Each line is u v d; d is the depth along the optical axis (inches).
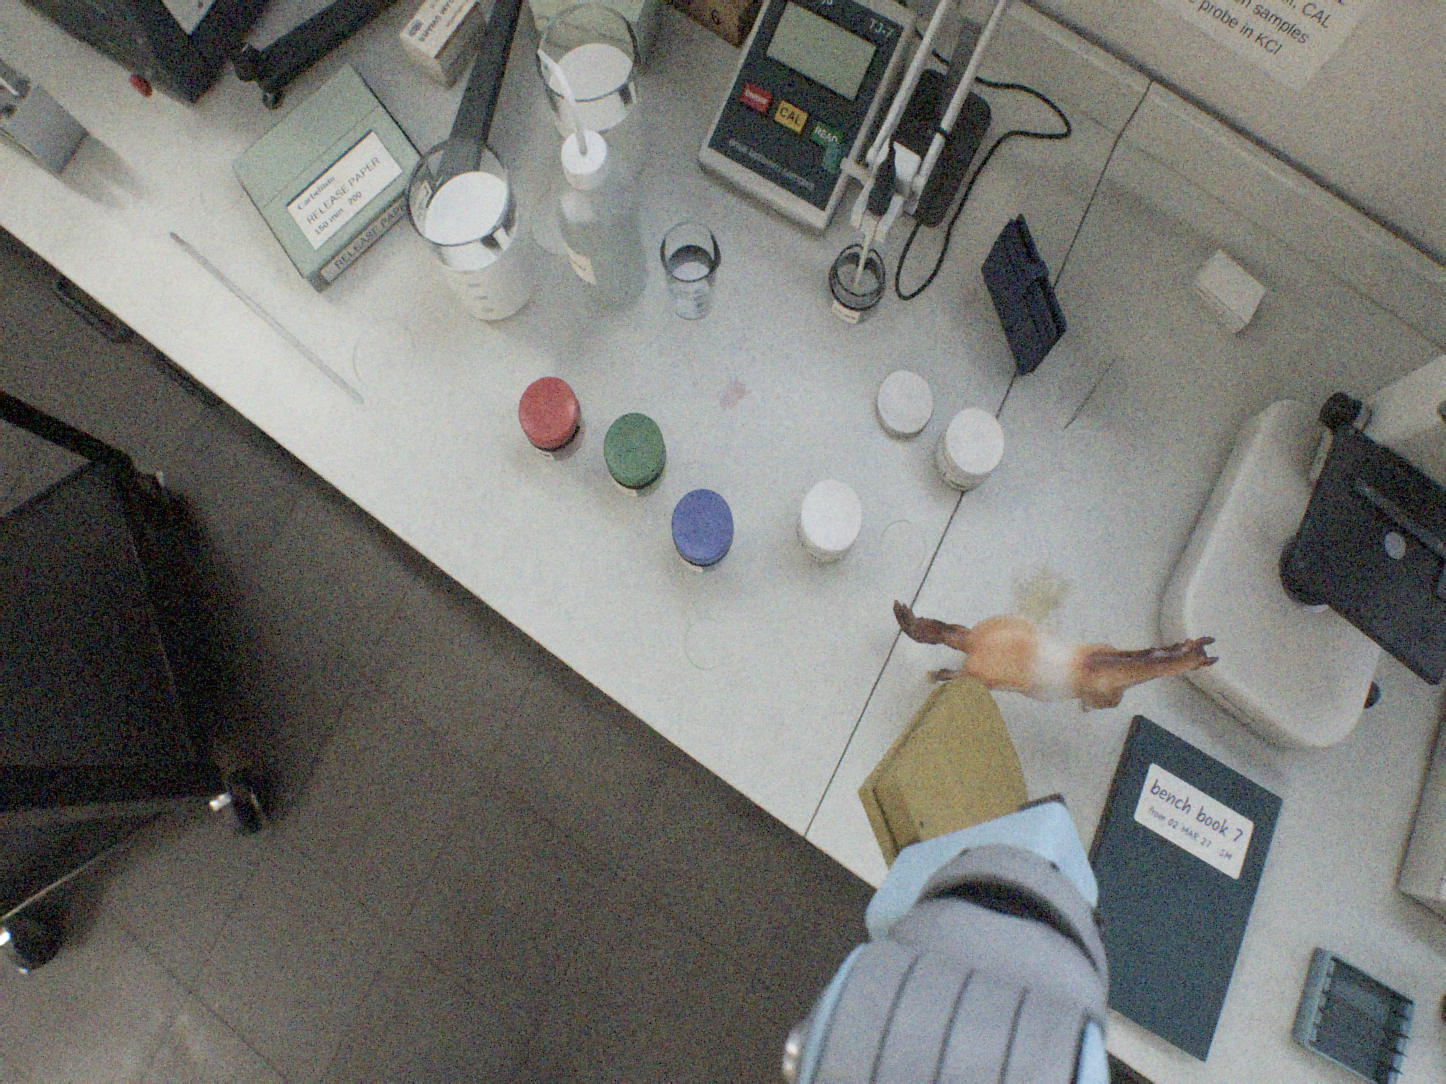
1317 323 29.39
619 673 26.96
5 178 31.02
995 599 27.38
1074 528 27.85
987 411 26.78
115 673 54.64
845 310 28.50
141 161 31.06
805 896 58.96
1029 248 26.59
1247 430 27.39
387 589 63.55
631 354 29.17
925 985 7.82
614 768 60.83
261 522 64.69
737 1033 57.11
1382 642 21.21
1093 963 9.07
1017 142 30.90
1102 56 28.97
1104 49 29.85
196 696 61.92
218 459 65.78
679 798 60.39
